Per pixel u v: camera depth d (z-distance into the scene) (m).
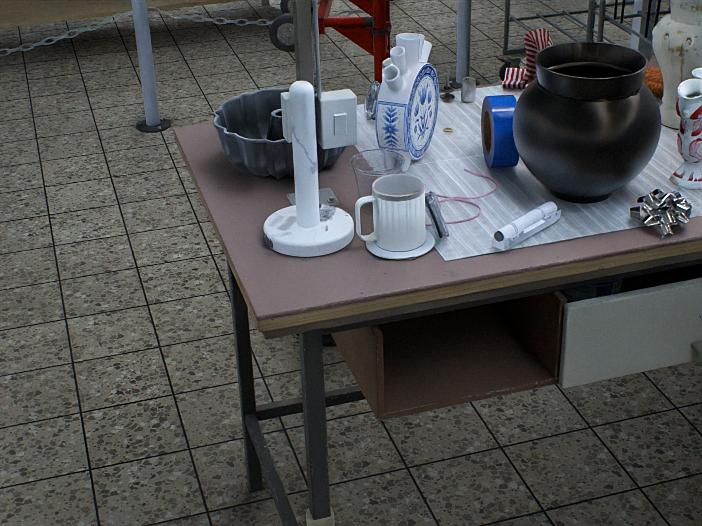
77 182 4.334
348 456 2.856
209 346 3.313
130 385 3.152
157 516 2.681
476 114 2.346
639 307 1.905
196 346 3.315
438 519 2.646
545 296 1.933
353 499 2.715
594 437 2.895
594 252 1.825
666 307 1.923
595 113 1.839
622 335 1.923
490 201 1.991
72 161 4.509
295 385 3.131
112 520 2.674
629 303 1.894
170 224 4.004
